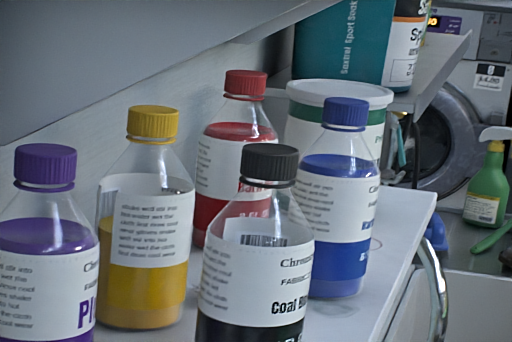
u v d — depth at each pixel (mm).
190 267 897
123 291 748
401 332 2075
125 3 592
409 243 1005
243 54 1203
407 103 1223
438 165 4005
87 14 599
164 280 750
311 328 791
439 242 2385
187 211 746
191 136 1072
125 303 750
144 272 743
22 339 612
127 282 745
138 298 748
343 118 815
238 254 646
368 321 813
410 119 2116
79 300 617
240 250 645
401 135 2074
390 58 1252
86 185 831
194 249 941
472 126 3912
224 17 583
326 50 1257
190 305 816
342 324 803
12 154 700
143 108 739
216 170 913
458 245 2506
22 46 612
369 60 1253
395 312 2071
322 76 1267
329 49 1256
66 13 601
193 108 1061
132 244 737
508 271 2354
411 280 2239
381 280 902
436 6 3875
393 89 1268
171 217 737
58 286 606
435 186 3993
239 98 907
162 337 755
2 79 621
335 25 1246
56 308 610
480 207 2648
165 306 758
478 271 2339
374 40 1245
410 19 1241
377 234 1024
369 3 1232
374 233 1027
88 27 601
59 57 609
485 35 3866
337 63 1259
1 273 604
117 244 740
